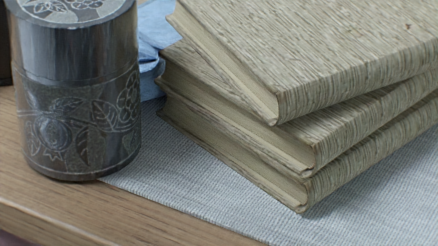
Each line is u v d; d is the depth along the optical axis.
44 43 0.610
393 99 0.658
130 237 0.635
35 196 0.661
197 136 0.698
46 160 0.663
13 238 0.694
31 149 0.667
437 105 0.697
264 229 0.639
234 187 0.667
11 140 0.701
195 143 0.698
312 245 0.630
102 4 0.621
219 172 0.677
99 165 0.664
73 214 0.649
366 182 0.673
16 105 0.665
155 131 0.707
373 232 0.639
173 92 0.691
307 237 0.634
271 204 0.656
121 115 0.653
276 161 0.646
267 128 0.647
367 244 0.631
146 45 0.760
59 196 0.661
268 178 0.664
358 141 0.651
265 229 0.639
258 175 0.670
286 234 0.636
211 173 0.676
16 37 0.621
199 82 0.674
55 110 0.637
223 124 0.667
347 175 0.654
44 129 0.648
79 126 0.643
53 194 0.662
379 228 0.642
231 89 0.655
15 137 0.703
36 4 0.619
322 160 0.625
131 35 0.632
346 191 0.666
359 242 0.632
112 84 0.635
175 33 0.764
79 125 0.642
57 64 0.617
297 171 0.635
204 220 0.648
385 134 0.670
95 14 0.613
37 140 0.657
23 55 0.624
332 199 0.660
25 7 0.617
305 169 0.636
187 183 0.668
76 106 0.634
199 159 0.686
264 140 0.653
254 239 0.636
